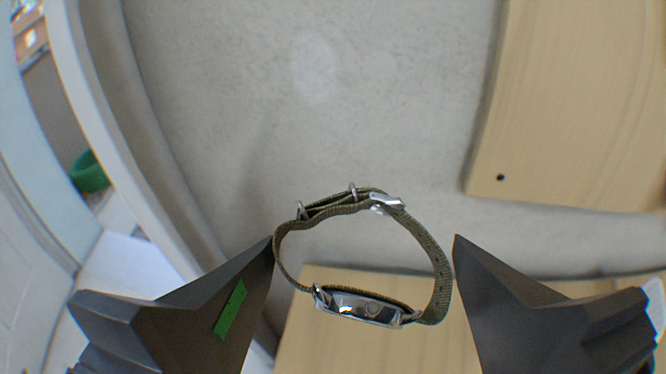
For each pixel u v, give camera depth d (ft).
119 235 3.759
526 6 0.503
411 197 1.081
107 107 0.681
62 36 0.473
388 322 0.333
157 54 0.830
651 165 0.637
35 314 2.185
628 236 0.975
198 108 0.967
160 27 0.757
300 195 1.183
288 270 1.644
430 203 1.084
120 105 0.818
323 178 1.095
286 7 0.687
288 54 0.785
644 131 0.575
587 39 0.492
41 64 3.219
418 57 0.724
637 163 0.661
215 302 0.264
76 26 0.482
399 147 0.939
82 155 4.639
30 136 2.258
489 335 0.271
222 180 1.210
